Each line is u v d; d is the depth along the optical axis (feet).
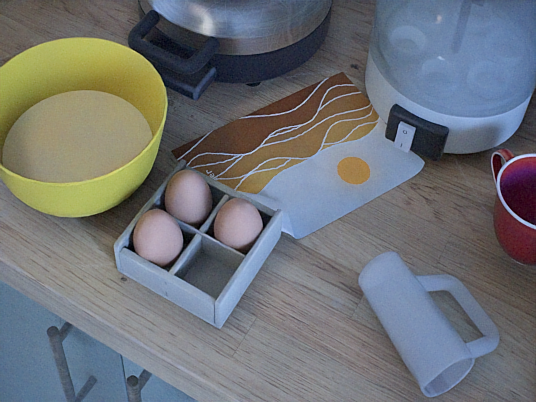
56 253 2.487
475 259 2.545
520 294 2.476
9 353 3.412
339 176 2.710
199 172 2.568
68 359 3.087
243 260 2.363
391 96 2.698
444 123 2.635
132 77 2.625
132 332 2.343
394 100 2.694
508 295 2.473
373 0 3.251
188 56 2.792
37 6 3.143
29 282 2.458
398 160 2.763
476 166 2.768
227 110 2.864
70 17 3.112
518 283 2.500
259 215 2.427
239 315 2.393
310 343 2.350
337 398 2.253
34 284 2.447
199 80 2.727
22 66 2.570
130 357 2.417
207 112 2.854
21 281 2.486
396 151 2.785
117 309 2.385
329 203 2.643
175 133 2.791
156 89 2.535
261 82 2.952
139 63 2.578
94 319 2.378
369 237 2.576
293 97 2.911
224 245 2.413
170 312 2.388
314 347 2.343
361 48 3.082
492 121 2.636
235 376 2.279
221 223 2.391
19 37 3.037
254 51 2.744
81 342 2.911
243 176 2.692
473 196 2.692
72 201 2.336
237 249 2.416
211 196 2.496
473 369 2.322
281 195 2.653
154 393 2.859
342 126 2.841
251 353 2.323
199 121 2.828
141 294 2.418
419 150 2.712
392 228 2.600
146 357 2.357
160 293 2.411
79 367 3.080
